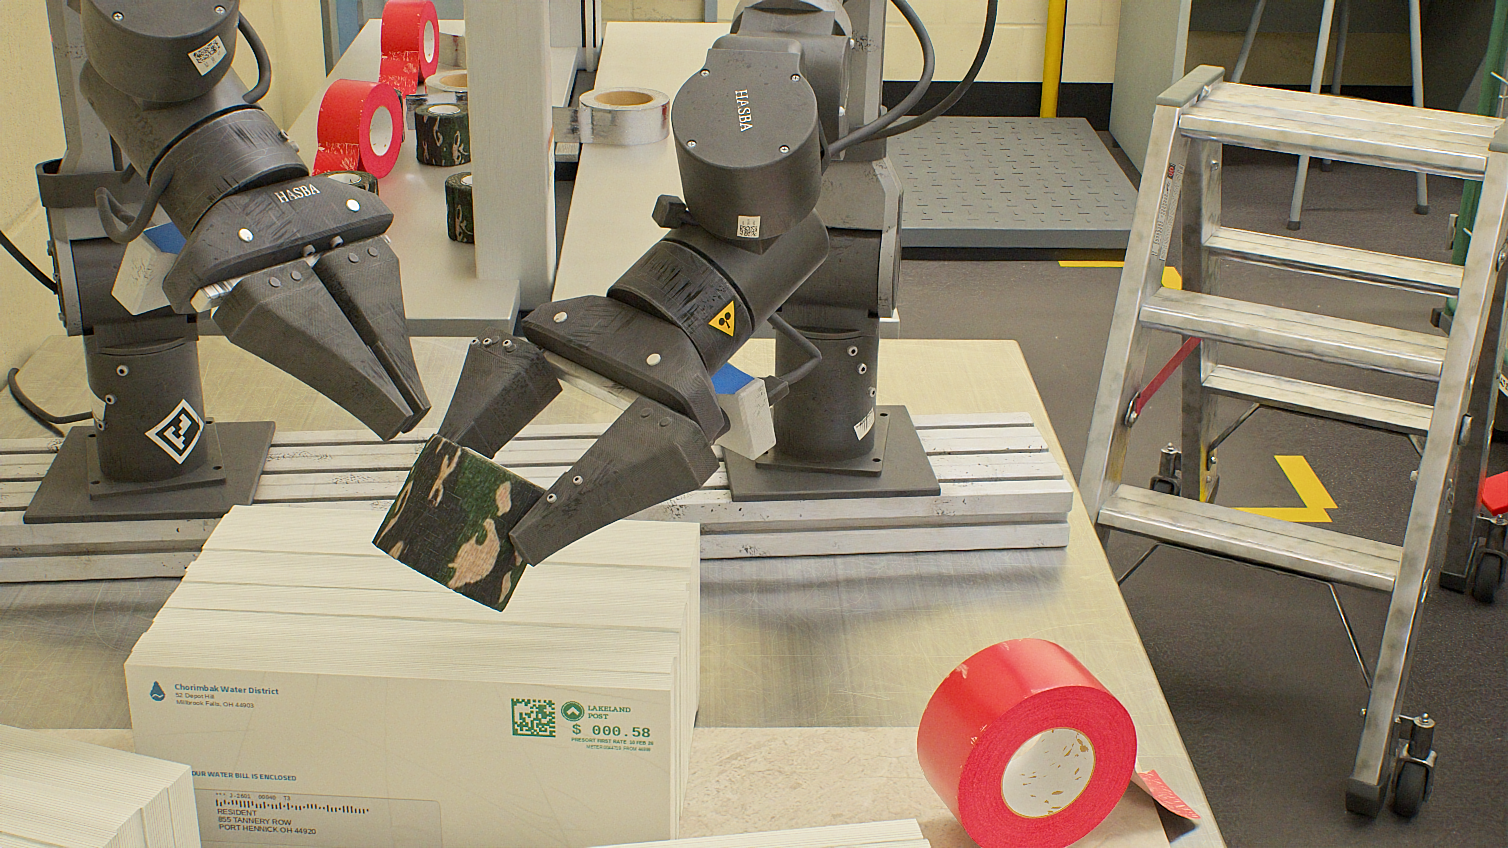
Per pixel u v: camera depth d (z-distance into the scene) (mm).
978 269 4059
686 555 938
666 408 743
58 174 1068
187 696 842
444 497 730
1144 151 4581
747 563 1160
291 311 739
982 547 1180
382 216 796
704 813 923
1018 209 4184
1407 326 3794
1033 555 1177
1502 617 2733
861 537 1168
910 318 3784
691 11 4930
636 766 844
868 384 1168
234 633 864
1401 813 2272
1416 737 2245
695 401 748
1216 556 2331
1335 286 4002
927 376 1436
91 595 1110
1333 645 2652
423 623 877
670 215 787
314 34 2574
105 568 1123
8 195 1430
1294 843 2235
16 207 1447
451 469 731
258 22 2244
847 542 1168
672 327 770
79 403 1361
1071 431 3299
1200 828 923
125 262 800
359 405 757
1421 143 2229
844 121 857
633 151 1974
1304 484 3121
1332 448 3254
